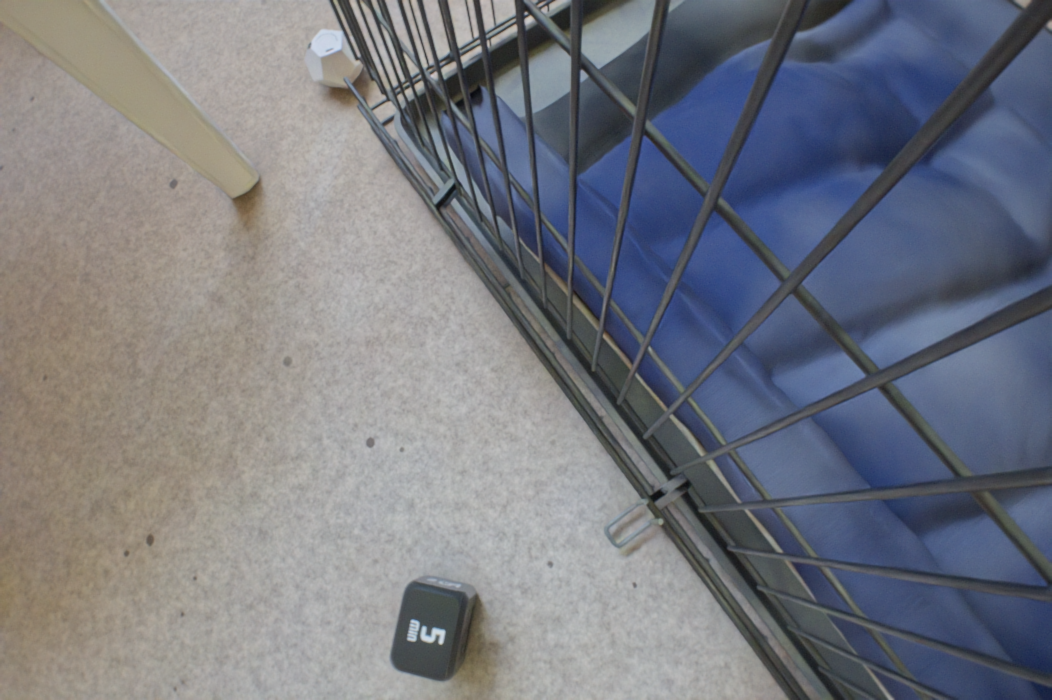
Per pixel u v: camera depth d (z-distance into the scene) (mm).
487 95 480
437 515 520
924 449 358
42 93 714
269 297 599
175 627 504
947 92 537
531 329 476
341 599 503
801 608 466
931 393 366
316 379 568
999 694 299
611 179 481
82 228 643
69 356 595
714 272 428
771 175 459
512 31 685
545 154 445
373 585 505
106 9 424
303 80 685
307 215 626
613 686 468
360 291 594
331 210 626
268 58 700
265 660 491
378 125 550
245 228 627
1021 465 354
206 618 505
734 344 201
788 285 151
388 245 608
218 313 597
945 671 306
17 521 543
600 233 418
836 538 334
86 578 522
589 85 534
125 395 577
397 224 615
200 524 532
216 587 513
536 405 545
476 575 502
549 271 532
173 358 585
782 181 460
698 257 440
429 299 586
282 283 603
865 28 580
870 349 395
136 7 748
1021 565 338
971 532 356
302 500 532
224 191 622
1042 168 504
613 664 473
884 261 406
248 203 636
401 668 426
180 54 714
